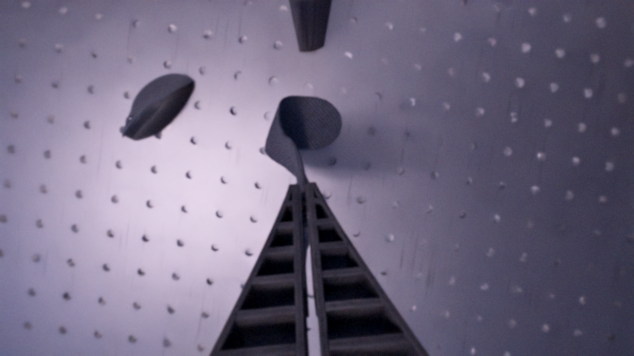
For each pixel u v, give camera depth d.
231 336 0.131
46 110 0.584
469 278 0.611
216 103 0.589
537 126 0.600
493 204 0.605
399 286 0.610
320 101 0.587
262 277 0.144
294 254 0.152
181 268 0.601
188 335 0.607
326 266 0.161
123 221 0.596
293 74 0.588
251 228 0.600
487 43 0.591
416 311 0.612
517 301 0.614
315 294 0.144
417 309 0.612
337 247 0.154
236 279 0.604
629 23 0.594
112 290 0.601
